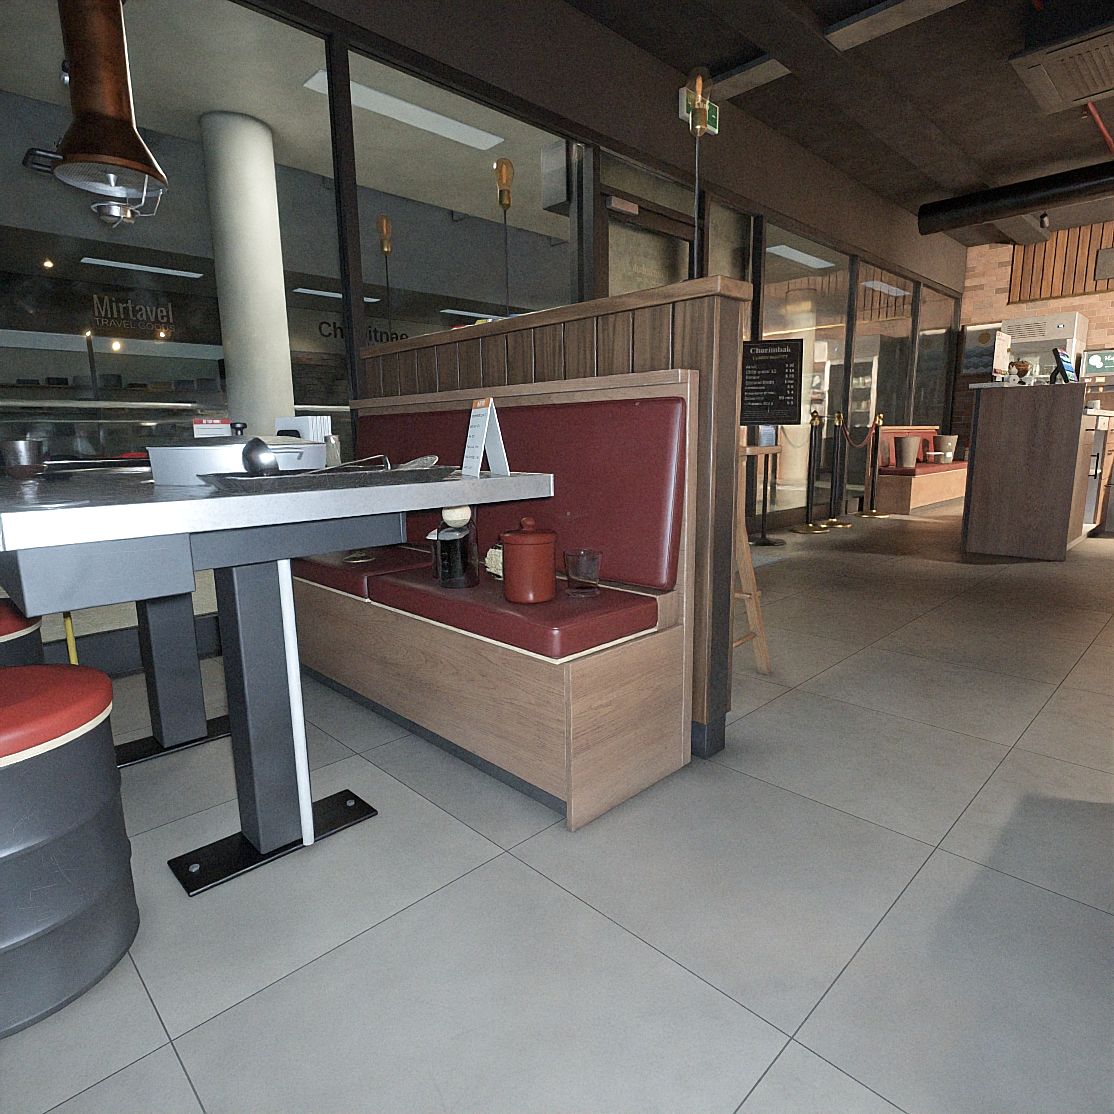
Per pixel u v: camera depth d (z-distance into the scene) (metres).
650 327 1.620
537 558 1.450
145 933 1.129
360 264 2.868
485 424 1.183
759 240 5.050
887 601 3.246
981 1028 0.926
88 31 1.494
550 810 1.480
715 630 1.649
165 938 1.117
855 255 6.201
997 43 3.894
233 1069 0.882
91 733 1.014
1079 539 4.815
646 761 1.553
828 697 2.085
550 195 3.986
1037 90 3.885
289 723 1.320
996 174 5.899
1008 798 1.500
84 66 1.503
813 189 5.462
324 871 1.283
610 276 4.169
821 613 3.050
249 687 1.257
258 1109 0.829
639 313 1.638
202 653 2.606
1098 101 4.606
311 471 1.071
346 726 1.929
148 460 1.912
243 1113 0.824
